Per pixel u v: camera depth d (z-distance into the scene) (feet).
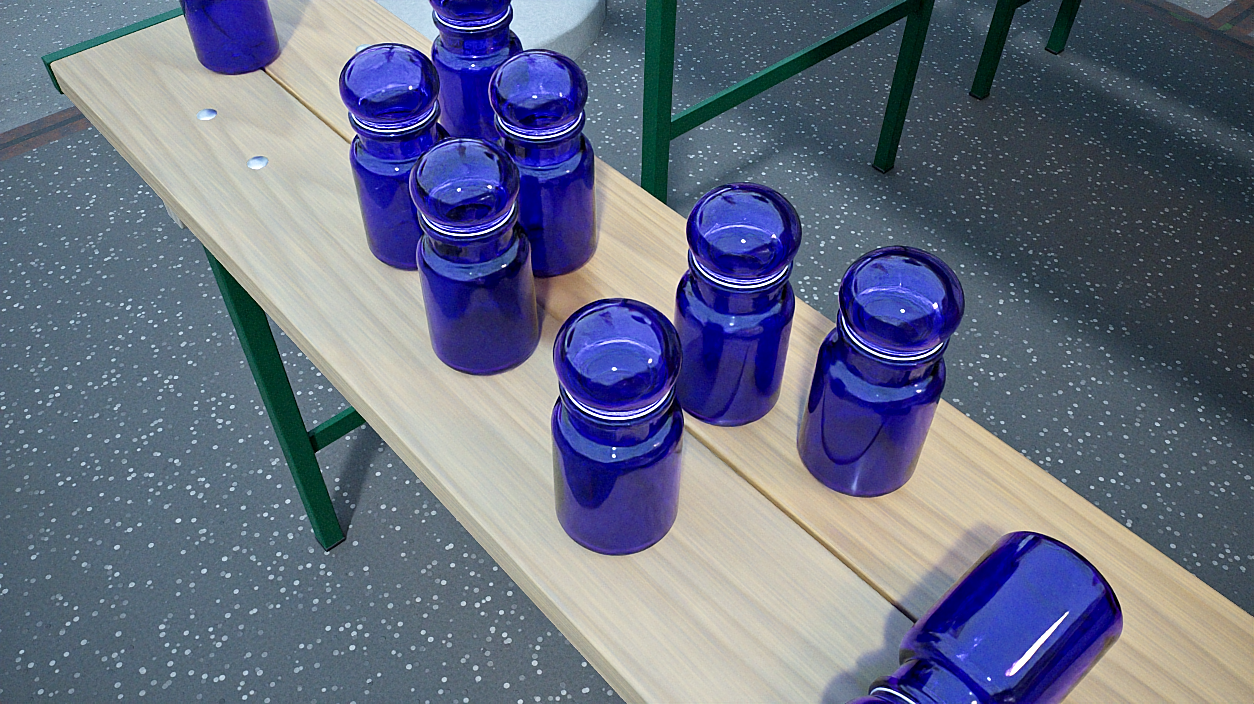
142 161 2.393
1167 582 1.660
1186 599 1.639
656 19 3.217
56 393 3.918
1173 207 4.704
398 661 3.195
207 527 3.519
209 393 3.923
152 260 4.424
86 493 3.611
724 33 5.699
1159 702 1.524
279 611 3.308
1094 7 5.913
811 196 4.743
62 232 4.543
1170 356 4.081
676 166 4.888
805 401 1.912
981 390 3.955
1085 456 3.745
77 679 3.149
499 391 1.924
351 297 2.090
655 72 3.353
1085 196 4.754
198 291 4.297
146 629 3.263
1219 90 5.348
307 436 3.063
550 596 1.639
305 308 2.068
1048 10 5.887
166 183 2.336
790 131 5.083
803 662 1.563
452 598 3.343
